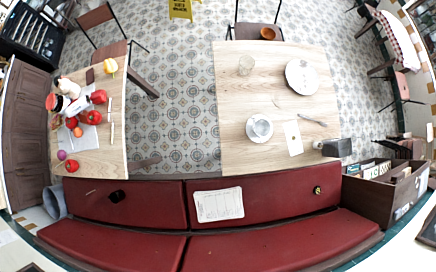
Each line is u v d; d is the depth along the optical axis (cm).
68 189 101.0
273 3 161.8
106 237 80.6
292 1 162.6
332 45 158.9
